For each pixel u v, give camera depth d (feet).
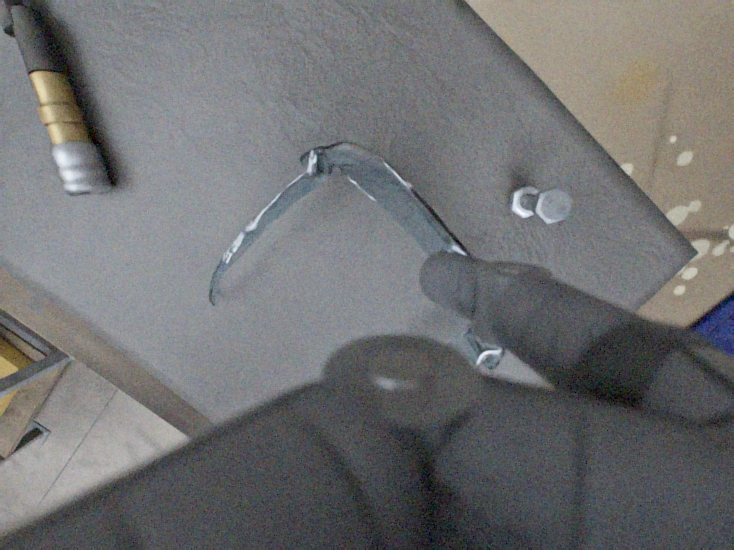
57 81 0.664
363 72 0.666
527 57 0.643
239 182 0.737
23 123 0.740
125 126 0.726
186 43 0.677
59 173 0.682
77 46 0.693
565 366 0.207
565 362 0.208
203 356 0.850
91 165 0.696
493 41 0.636
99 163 0.713
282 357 0.834
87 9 0.675
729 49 0.616
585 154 0.672
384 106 0.678
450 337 0.789
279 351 0.831
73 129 0.679
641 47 0.626
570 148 0.671
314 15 0.648
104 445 4.723
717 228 0.692
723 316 0.719
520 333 0.248
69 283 0.827
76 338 0.871
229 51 0.674
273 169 0.725
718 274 0.714
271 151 0.716
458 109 0.667
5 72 0.717
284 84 0.682
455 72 0.653
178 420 0.910
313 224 0.747
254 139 0.712
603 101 0.652
